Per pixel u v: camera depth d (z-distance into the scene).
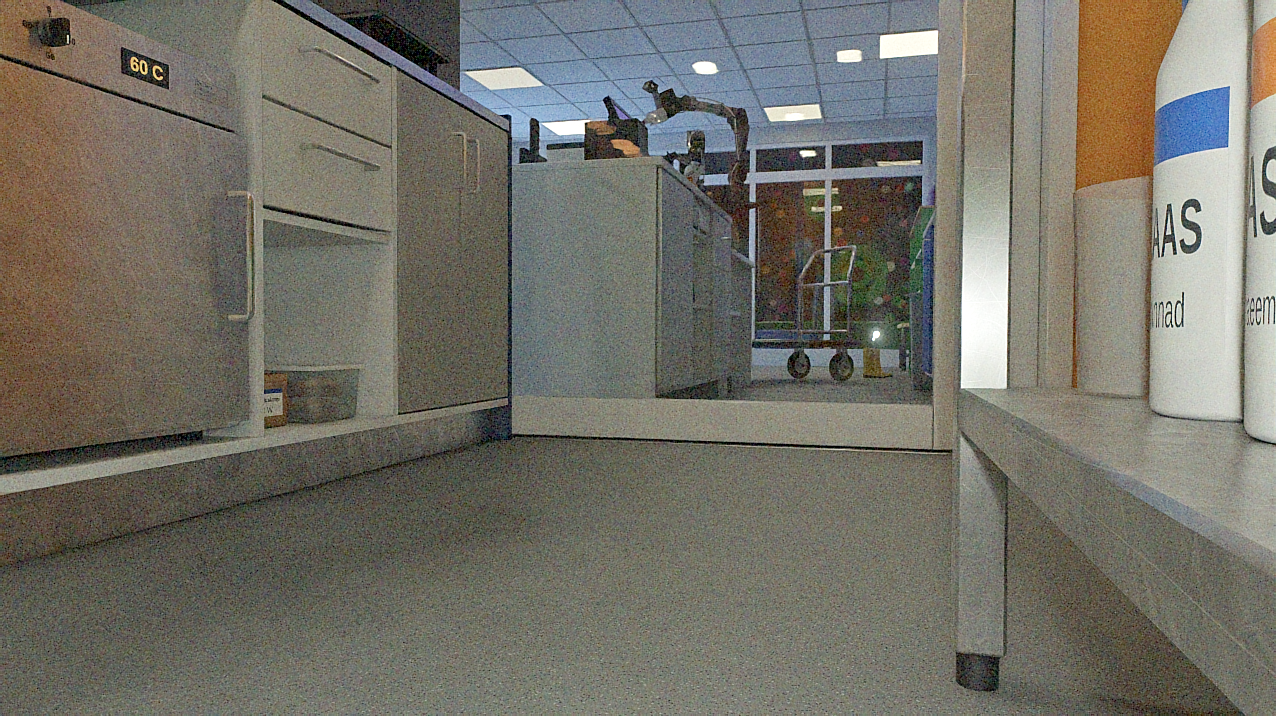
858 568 1.071
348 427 1.676
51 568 1.060
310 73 1.557
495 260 2.319
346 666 0.746
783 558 1.118
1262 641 0.154
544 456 2.077
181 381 1.282
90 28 1.132
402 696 0.684
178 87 1.274
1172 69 0.428
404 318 1.872
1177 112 0.423
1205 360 0.410
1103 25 2.033
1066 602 0.938
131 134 1.193
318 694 0.687
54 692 0.692
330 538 1.220
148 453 1.231
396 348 1.845
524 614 0.887
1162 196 0.435
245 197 1.360
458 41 2.405
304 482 1.631
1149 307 1.955
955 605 0.702
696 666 0.748
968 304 0.692
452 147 2.077
